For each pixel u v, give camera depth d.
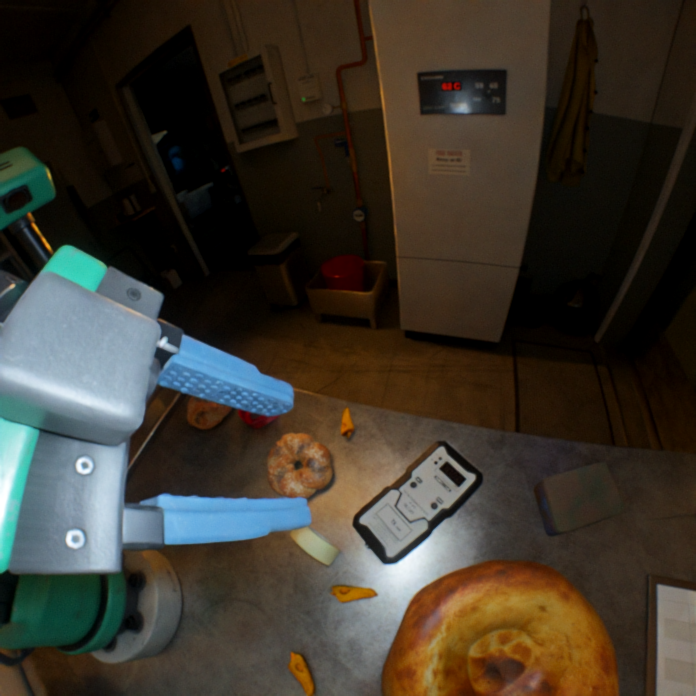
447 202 0.993
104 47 1.113
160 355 0.078
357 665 0.173
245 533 0.067
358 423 0.379
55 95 1.357
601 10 0.512
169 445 0.391
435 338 1.607
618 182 0.985
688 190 0.637
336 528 0.282
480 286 1.211
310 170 1.623
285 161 1.620
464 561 0.232
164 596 0.204
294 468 0.326
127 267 2.682
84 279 0.054
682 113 0.528
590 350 1.353
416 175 0.958
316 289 1.687
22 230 0.194
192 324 2.216
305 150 1.527
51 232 1.546
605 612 0.151
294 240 1.856
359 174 1.550
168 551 0.269
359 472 0.328
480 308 1.297
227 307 2.297
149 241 2.701
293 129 1.394
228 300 2.380
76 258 0.053
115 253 2.499
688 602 0.120
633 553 0.178
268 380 0.111
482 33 0.518
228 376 0.095
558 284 1.562
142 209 2.352
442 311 1.399
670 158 0.652
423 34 0.576
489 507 0.267
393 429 0.363
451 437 0.339
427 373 1.473
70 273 0.050
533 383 1.289
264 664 0.177
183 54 2.415
